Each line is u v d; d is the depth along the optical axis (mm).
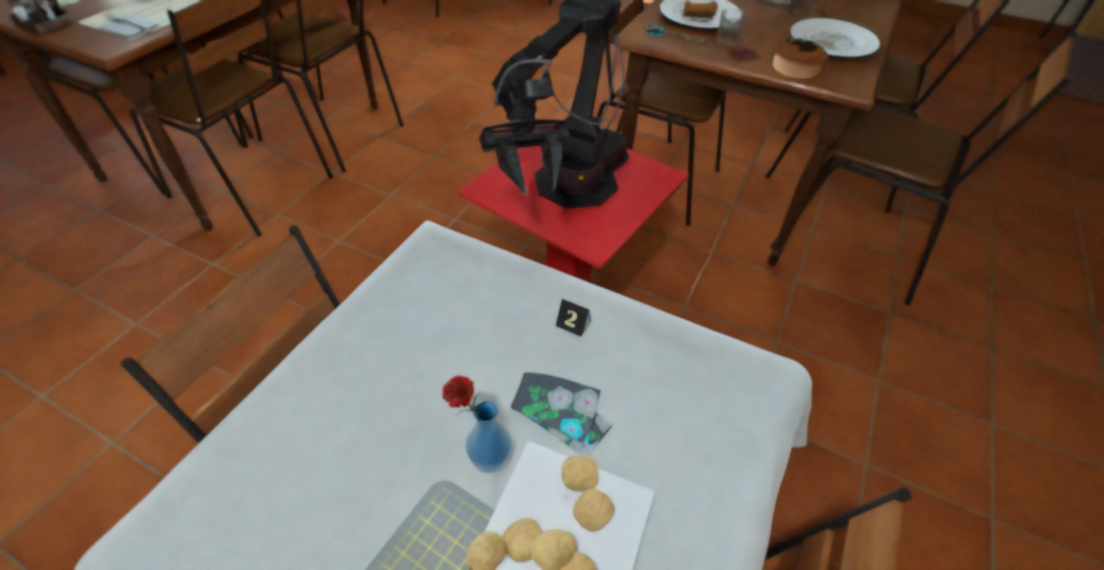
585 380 990
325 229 2344
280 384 966
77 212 2388
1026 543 1557
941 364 1948
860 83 1707
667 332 1059
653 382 989
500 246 2295
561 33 1090
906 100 2195
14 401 1790
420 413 941
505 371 999
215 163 2082
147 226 2338
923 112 3038
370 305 1090
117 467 1653
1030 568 1515
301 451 893
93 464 1658
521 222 1384
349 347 1027
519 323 1071
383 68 2660
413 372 994
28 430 1726
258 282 1032
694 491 862
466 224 2379
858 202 2523
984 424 1798
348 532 813
